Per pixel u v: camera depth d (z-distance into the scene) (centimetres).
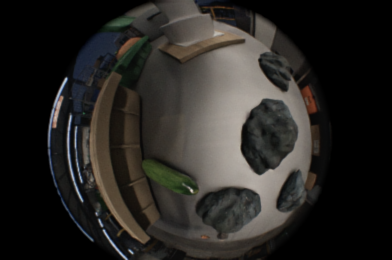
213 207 7.2
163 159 12.5
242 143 8.7
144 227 6.7
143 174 12.1
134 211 7.2
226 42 7.5
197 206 10.3
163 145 12.5
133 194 8.7
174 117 11.9
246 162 8.4
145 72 16.2
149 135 13.6
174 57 11.6
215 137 9.9
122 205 5.3
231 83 9.1
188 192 8.1
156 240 136.1
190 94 11.2
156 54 15.9
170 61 13.2
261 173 6.3
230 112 9.3
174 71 12.5
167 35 8.3
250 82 8.0
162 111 12.8
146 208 9.4
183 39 8.8
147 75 15.5
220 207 6.9
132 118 11.7
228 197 7.5
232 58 8.6
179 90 11.8
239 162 8.8
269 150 5.0
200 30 5.8
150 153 13.5
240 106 8.8
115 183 5.9
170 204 12.1
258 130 6.3
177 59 11.4
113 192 5.1
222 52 9.1
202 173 10.3
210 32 6.4
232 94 9.1
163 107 12.7
